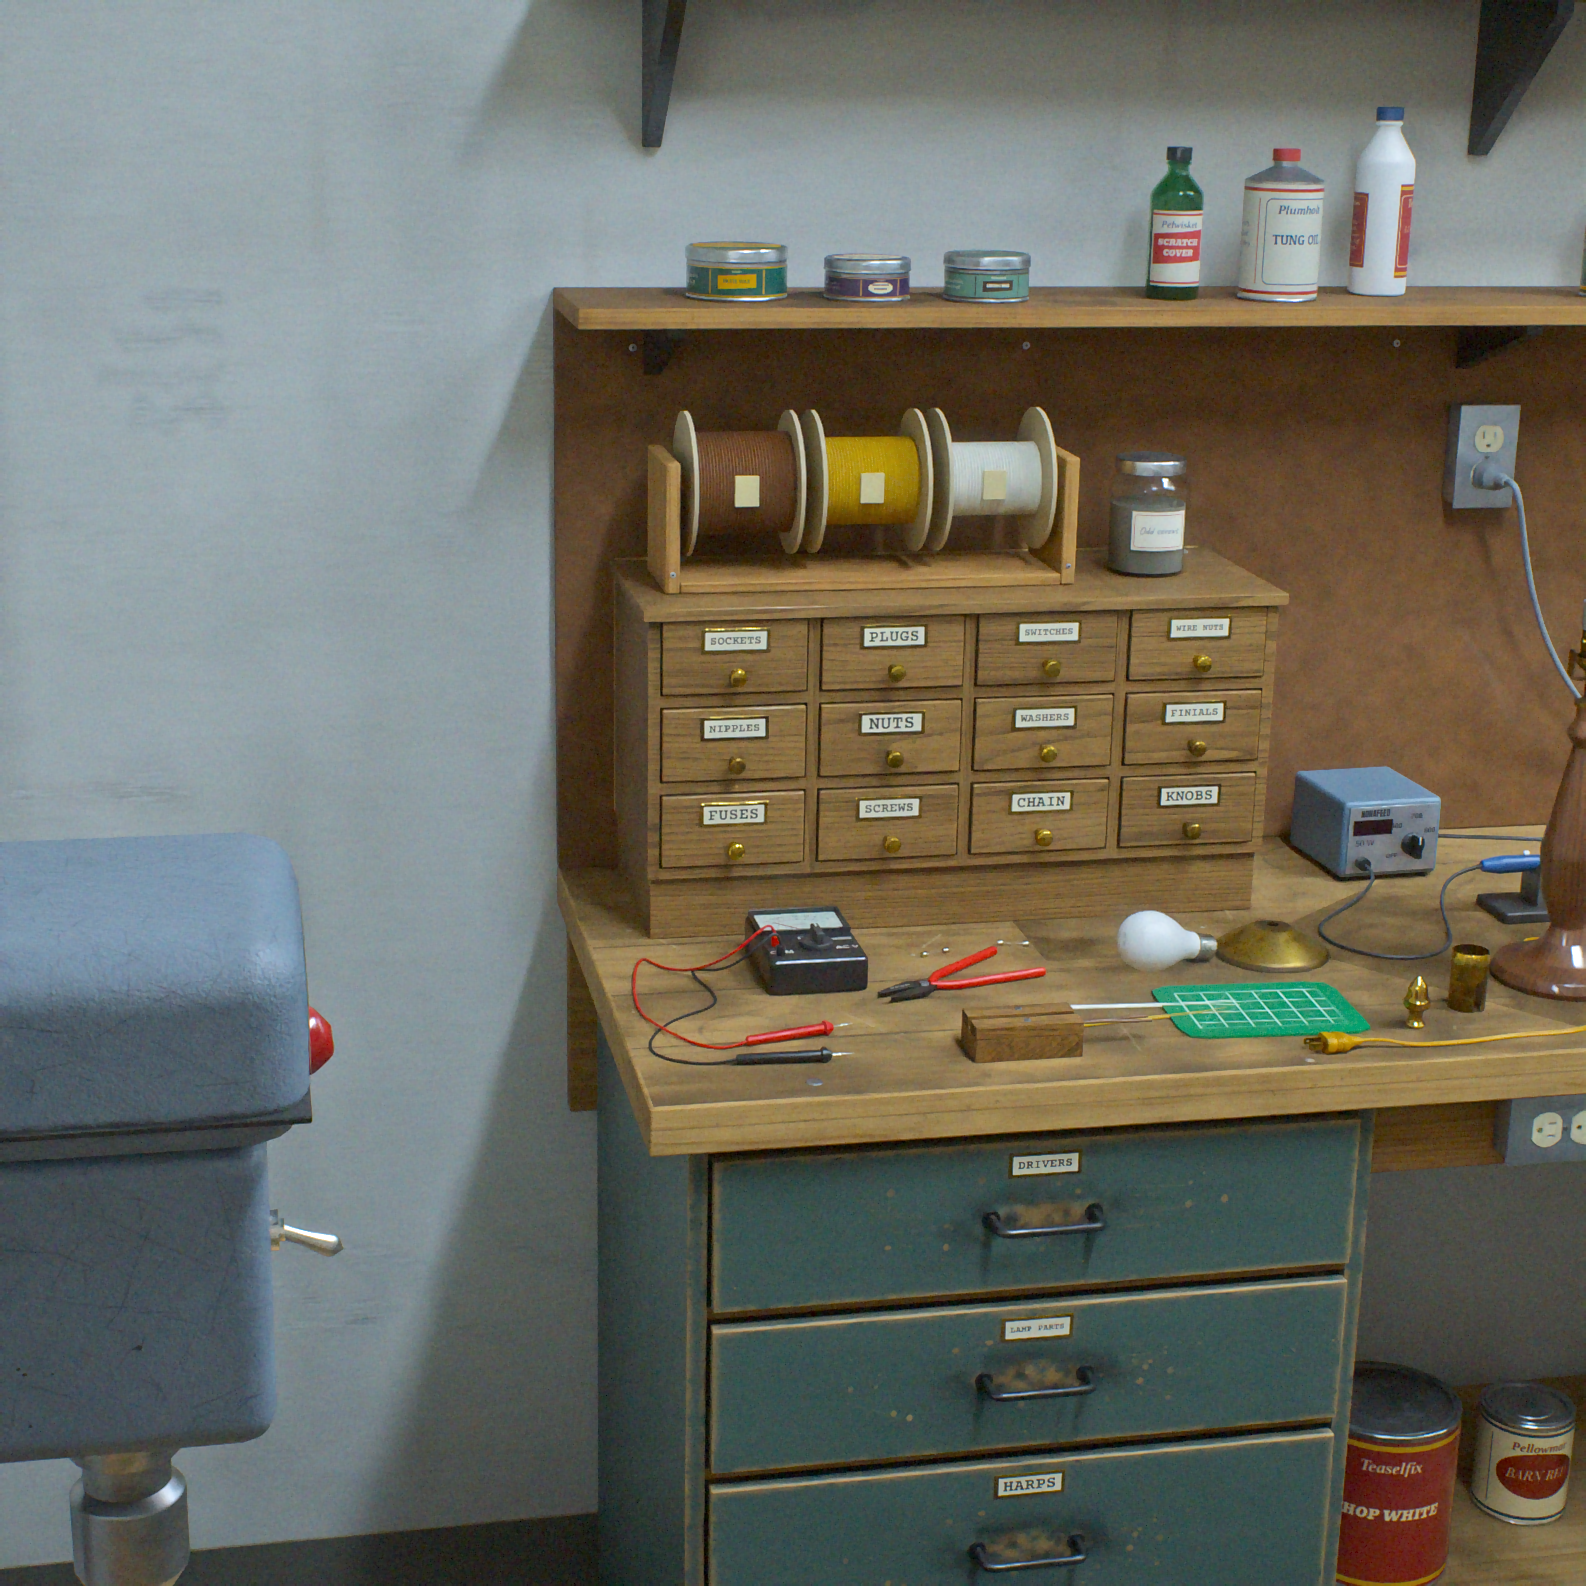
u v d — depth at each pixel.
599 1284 2.979
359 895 2.846
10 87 2.551
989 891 2.712
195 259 2.630
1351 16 2.799
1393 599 2.973
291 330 2.668
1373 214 2.746
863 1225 2.342
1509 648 3.019
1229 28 2.776
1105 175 2.793
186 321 2.644
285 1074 0.870
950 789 2.659
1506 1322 3.299
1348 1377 2.508
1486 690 3.028
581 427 2.734
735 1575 2.415
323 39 2.597
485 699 2.814
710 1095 2.272
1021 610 2.615
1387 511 2.942
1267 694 2.705
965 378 2.802
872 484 2.631
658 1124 2.247
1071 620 2.634
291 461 2.704
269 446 2.695
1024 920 2.730
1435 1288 3.264
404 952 2.874
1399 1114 2.457
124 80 2.570
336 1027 2.882
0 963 0.845
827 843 2.648
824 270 2.760
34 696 2.717
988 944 2.657
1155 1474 2.476
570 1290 3.026
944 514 2.648
